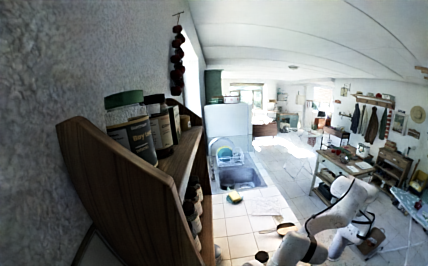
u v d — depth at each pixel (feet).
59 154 0.243
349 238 2.051
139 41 0.753
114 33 0.435
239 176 5.308
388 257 3.728
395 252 3.781
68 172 0.263
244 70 12.080
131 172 0.328
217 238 2.586
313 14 2.446
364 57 4.584
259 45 5.393
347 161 6.002
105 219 0.360
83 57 0.280
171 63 1.654
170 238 0.444
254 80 18.871
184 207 1.091
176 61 1.533
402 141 6.871
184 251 0.485
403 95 6.125
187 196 1.244
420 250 3.103
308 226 1.534
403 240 4.131
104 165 0.300
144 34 0.791
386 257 3.772
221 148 5.467
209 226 1.301
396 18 1.193
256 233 2.715
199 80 5.109
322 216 1.481
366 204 1.738
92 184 0.306
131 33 0.610
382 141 8.596
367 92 9.192
